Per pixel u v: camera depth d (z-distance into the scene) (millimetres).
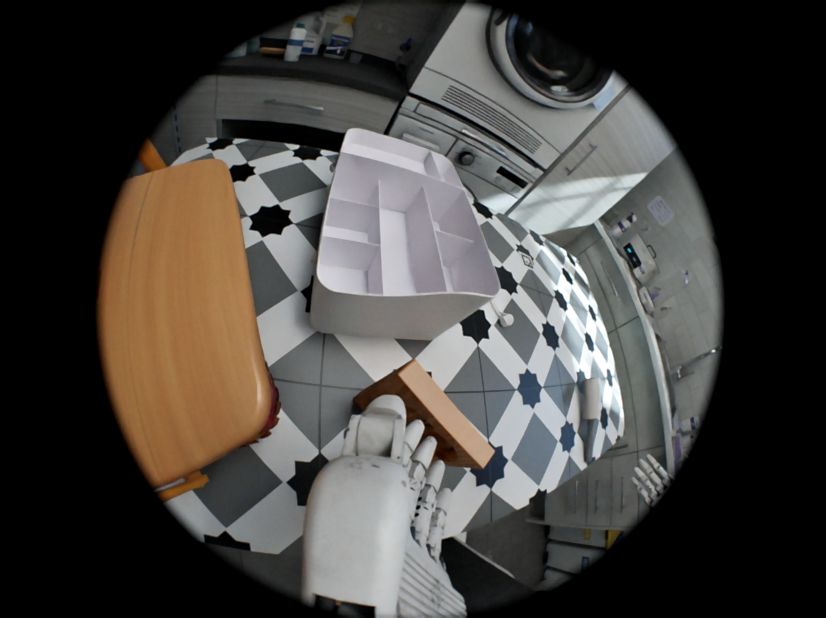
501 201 921
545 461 367
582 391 485
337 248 270
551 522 807
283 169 417
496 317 476
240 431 113
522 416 393
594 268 1015
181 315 121
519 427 379
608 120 472
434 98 544
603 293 954
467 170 792
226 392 120
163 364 101
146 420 77
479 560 251
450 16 334
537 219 992
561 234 1066
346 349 319
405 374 176
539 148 672
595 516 604
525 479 332
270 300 300
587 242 1061
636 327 754
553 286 663
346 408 283
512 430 370
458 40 353
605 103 419
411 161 409
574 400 483
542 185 818
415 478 120
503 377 414
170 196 144
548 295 622
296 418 251
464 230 358
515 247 652
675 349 792
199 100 357
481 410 364
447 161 413
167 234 133
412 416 216
